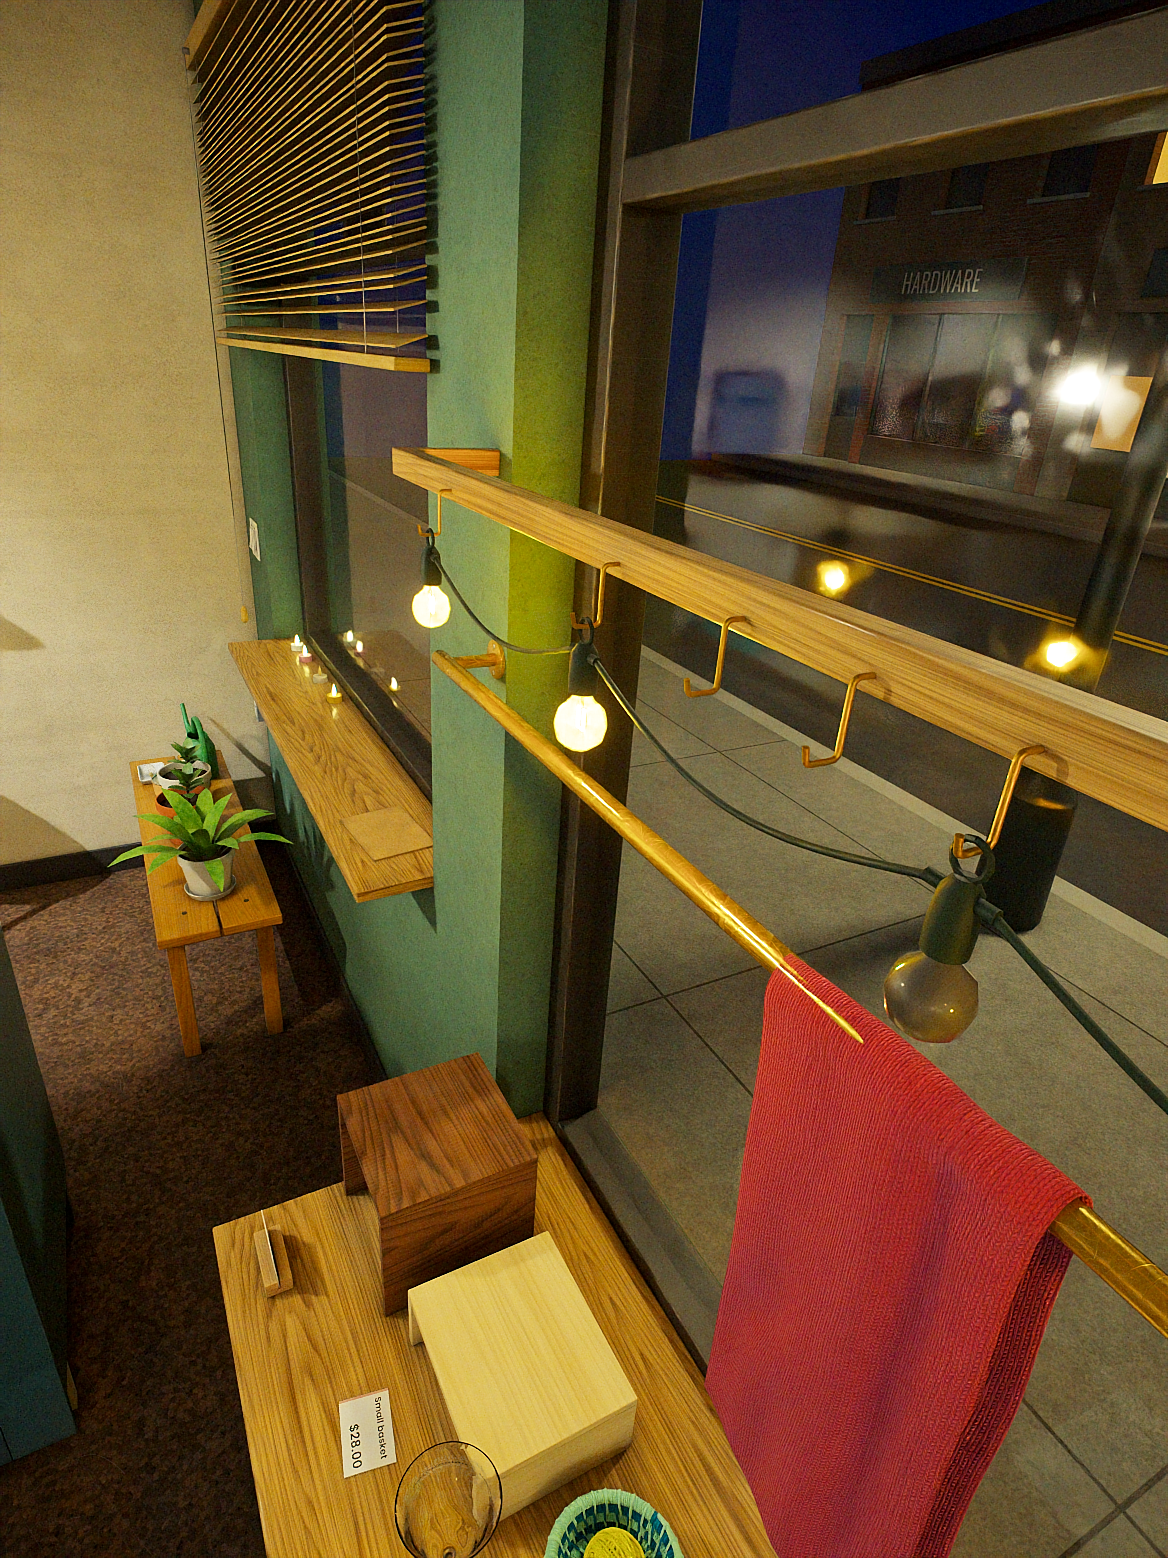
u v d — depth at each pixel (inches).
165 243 98.63
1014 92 20.83
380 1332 45.97
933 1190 19.46
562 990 53.76
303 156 55.85
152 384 103.53
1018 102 20.79
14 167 90.31
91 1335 67.66
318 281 60.22
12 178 90.58
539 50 34.01
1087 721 12.79
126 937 111.82
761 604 18.79
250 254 91.29
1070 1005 12.69
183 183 97.19
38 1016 98.23
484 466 41.19
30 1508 57.60
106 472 105.03
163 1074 91.71
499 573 43.56
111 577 109.87
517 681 45.24
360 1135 47.63
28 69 87.84
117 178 94.42
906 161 25.30
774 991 23.21
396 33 39.87
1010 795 13.57
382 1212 43.51
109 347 100.17
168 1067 92.62
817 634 17.44
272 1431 41.52
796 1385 24.72
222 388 107.02
